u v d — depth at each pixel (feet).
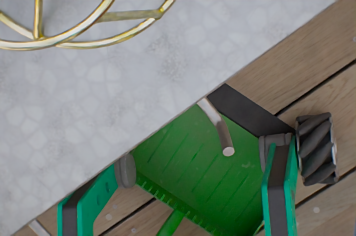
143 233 4.531
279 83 4.141
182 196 4.409
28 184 1.321
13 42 0.998
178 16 1.195
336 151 3.940
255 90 4.175
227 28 1.186
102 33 1.224
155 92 1.235
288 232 3.356
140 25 1.201
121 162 4.147
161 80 1.228
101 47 1.225
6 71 1.272
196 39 1.199
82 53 1.239
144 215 4.498
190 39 1.201
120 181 4.157
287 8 1.161
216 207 4.390
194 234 4.474
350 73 4.059
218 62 1.203
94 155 1.284
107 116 1.261
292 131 4.195
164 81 1.227
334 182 3.935
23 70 1.266
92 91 1.254
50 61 1.253
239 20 1.179
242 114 4.207
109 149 1.276
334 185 4.242
